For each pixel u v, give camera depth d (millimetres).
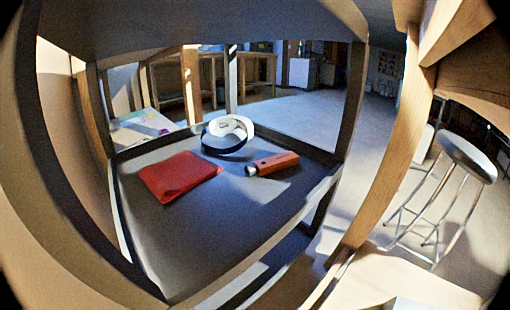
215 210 319
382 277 342
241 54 2457
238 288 436
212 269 214
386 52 5442
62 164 213
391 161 309
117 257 89
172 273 199
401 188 999
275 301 486
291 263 483
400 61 5118
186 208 319
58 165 53
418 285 262
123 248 184
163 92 2413
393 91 5974
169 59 1753
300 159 485
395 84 5768
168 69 2307
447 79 119
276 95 3626
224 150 492
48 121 167
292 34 322
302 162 472
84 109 406
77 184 273
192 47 628
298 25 232
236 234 274
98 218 334
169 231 266
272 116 2299
